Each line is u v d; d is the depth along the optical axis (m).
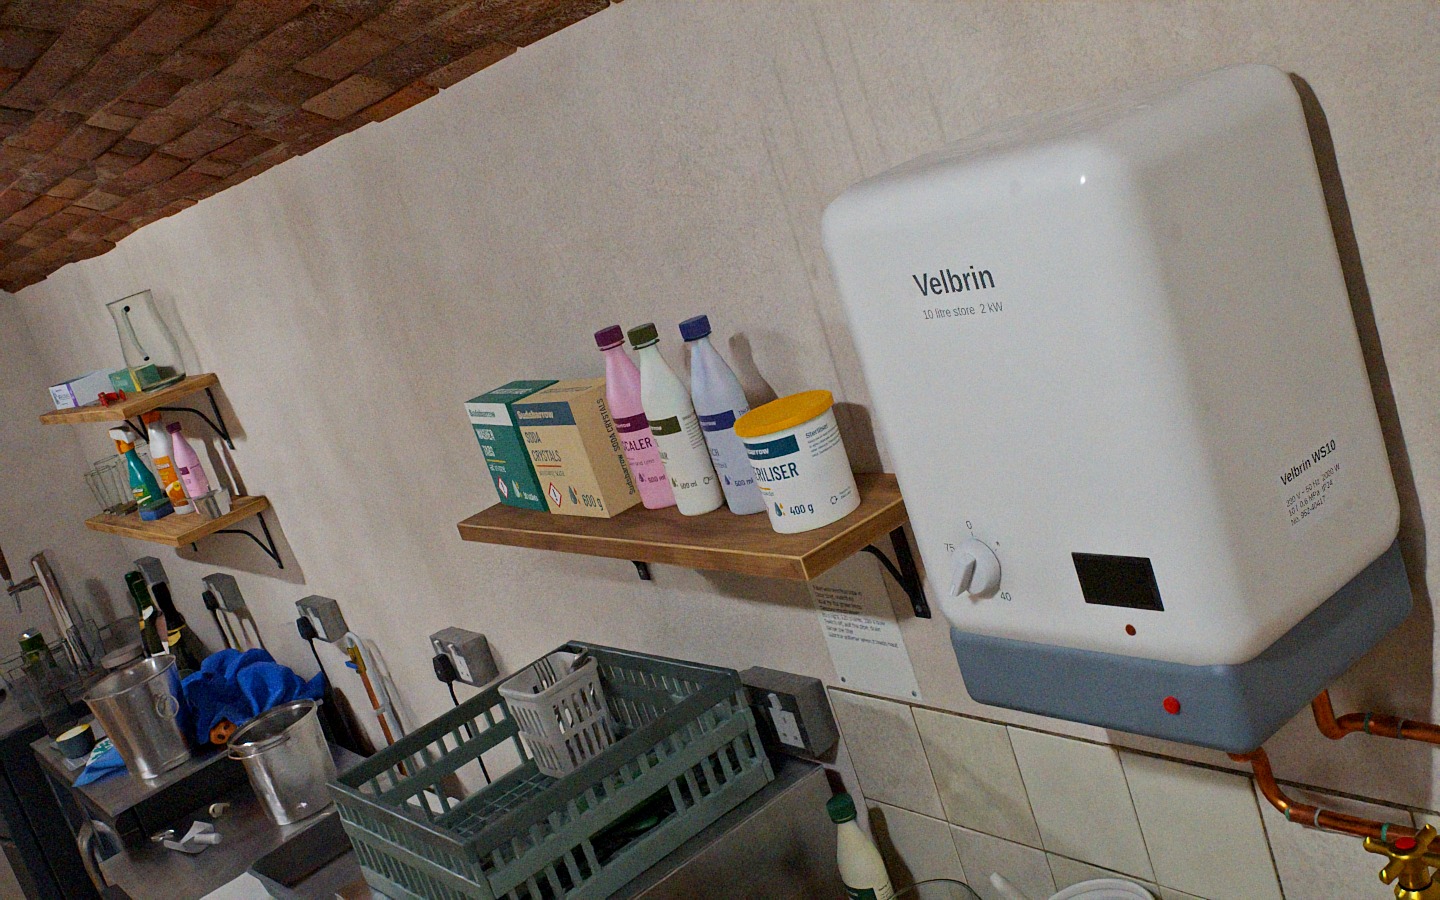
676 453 1.683
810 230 1.560
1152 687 1.065
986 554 1.133
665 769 1.777
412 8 1.775
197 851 3.079
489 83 1.953
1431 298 1.057
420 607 2.931
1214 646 1.007
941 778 1.752
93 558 4.877
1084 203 0.945
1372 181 1.057
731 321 1.735
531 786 2.067
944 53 1.322
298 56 1.977
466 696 2.922
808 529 1.508
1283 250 1.023
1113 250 0.947
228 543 3.877
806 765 1.879
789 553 1.462
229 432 3.484
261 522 3.544
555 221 1.958
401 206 2.301
